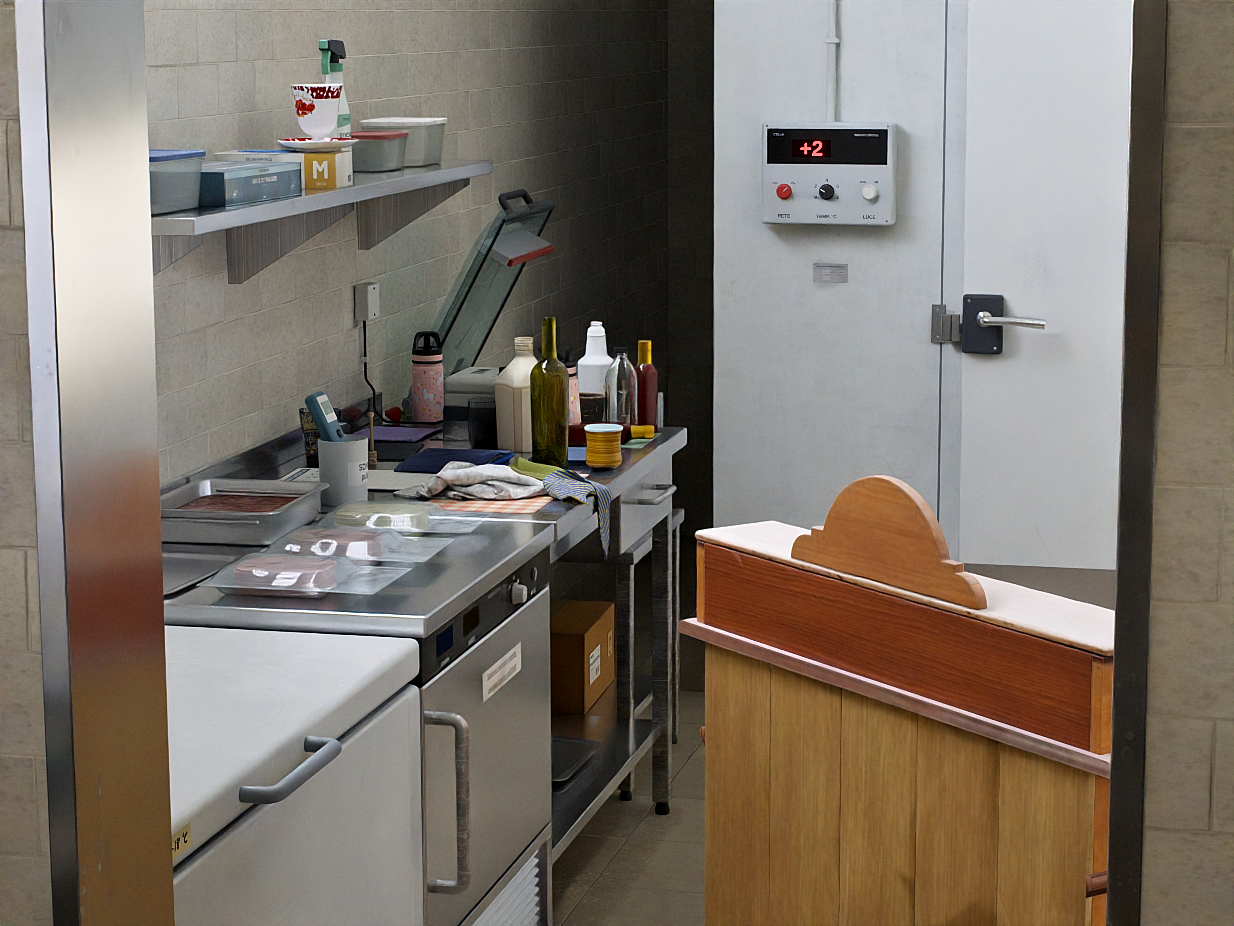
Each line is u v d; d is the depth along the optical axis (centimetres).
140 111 264.6
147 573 270.3
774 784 415.2
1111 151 660.7
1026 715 362.9
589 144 810.8
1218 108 220.5
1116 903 233.3
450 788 432.7
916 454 691.0
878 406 691.3
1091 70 658.6
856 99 679.4
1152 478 226.5
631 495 559.3
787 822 413.2
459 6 674.2
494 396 582.1
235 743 351.3
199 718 363.9
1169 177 222.4
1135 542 227.7
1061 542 679.8
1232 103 220.2
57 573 251.9
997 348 672.2
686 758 659.3
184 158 444.6
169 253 445.5
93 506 257.1
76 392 252.4
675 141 917.8
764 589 412.3
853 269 686.8
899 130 678.2
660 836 596.8
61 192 247.7
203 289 516.1
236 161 489.5
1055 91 661.4
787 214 680.9
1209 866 231.2
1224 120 220.6
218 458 526.8
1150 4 220.0
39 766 256.2
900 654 385.1
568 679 631.7
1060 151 663.6
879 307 686.9
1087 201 664.1
